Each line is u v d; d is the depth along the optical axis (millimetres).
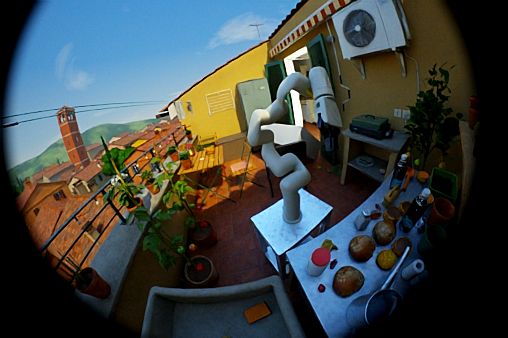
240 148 2974
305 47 1964
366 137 943
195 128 3149
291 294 416
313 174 1786
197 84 2962
